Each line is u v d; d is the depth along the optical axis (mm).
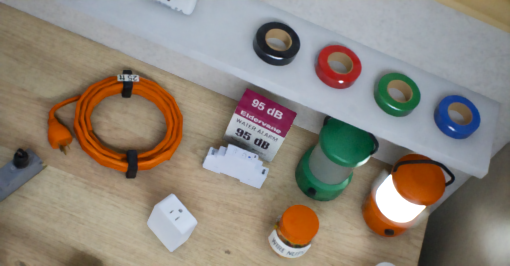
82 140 1226
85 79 1316
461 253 1241
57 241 1172
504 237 1105
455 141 1120
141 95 1316
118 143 1275
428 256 1391
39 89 1285
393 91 1135
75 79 1311
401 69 1159
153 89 1306
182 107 1338
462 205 1329
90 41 1355
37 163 1184
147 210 1232
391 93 1132
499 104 1175
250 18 1132
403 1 1071
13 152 1222
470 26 1071
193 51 1083
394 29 1119
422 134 1111
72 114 1279
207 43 1092
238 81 1330
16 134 1237
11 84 1277
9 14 1339
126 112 1306
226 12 1126
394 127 1105
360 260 1286
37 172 1211
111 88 1284
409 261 1308
